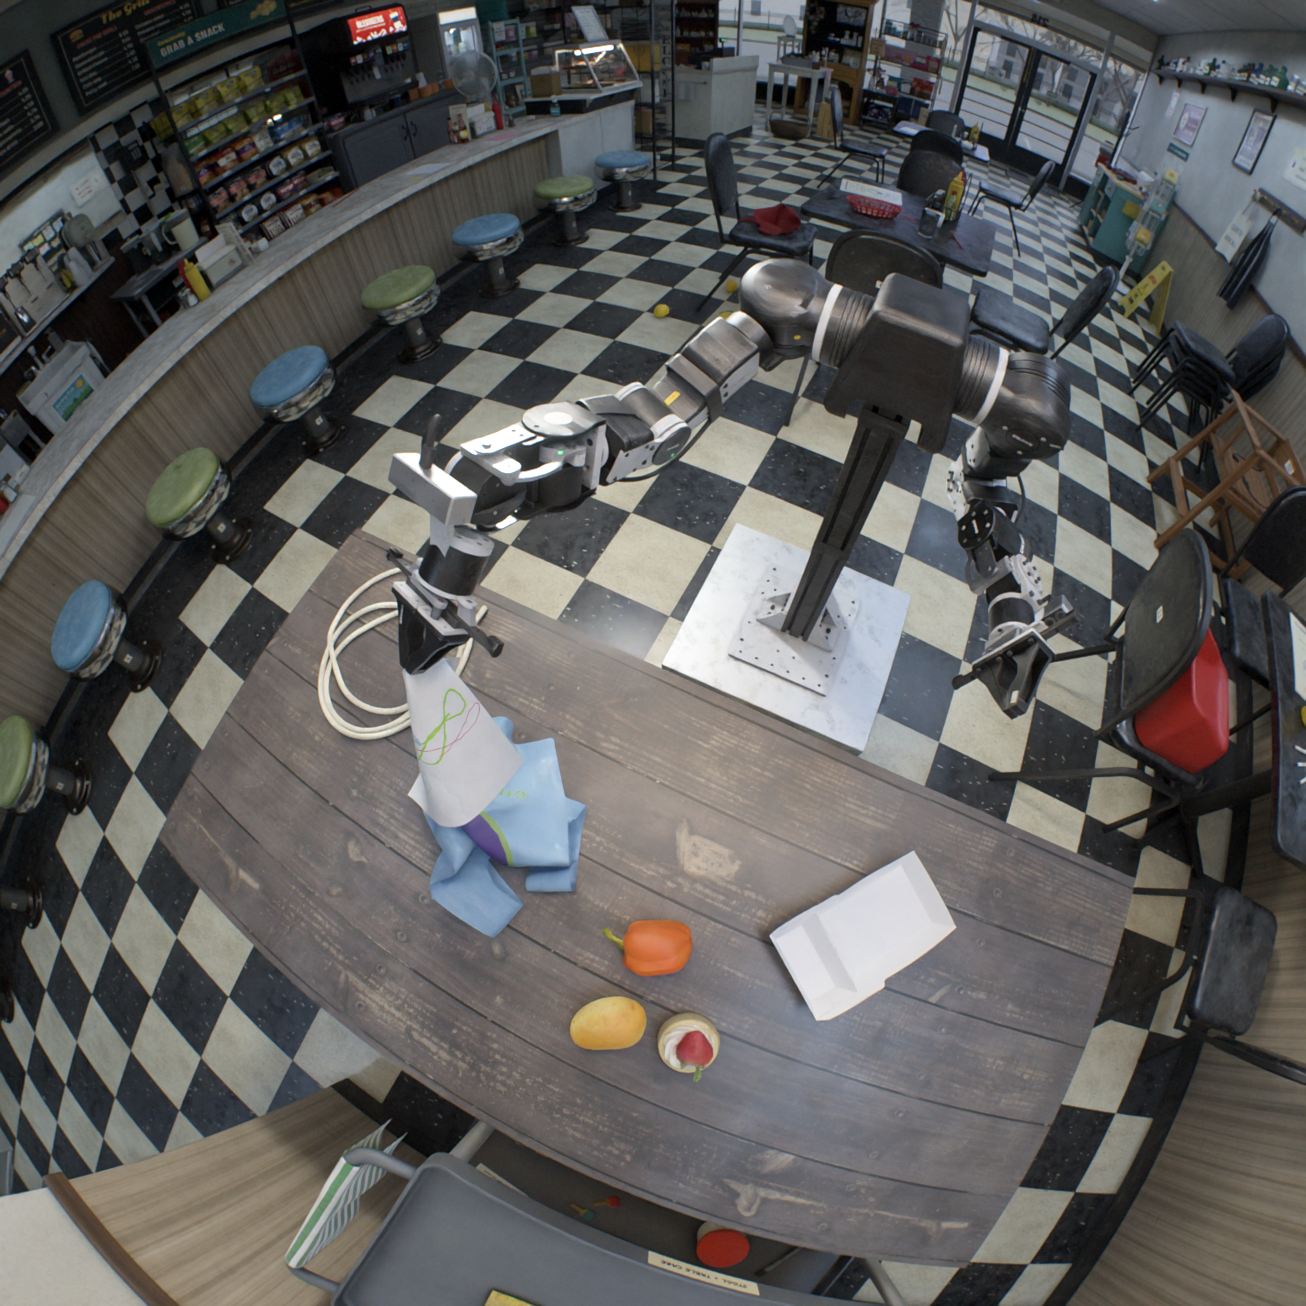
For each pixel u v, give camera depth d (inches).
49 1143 26.29
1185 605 30.44
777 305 20.18
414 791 28.73
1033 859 26.24
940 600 68.10
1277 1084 20.02
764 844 27.58
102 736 60.61
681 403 22.82
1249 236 56.75
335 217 72.66
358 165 105.52
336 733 30.38
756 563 48.64
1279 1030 24.67
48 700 57.53
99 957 45.49
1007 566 21.90
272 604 69.91
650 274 104.55
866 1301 29.40
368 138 101.52
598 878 26.98
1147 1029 41.15
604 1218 25.51
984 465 23.76
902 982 23.96
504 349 92.84
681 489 76.18
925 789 28.46
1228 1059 29.66
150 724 61.71
